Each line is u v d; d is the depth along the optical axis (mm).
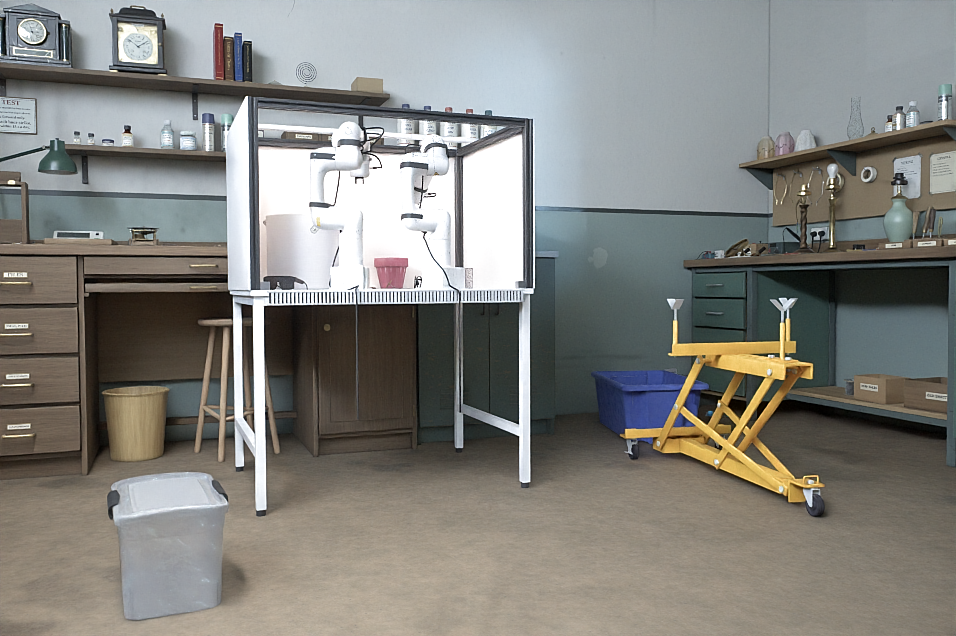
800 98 4836
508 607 1865
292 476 3163
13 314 3078
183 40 3868
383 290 2701
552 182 4575
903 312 4181
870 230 4369
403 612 1839
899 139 4053
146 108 3819
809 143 4575
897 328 4217
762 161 4798
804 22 4796
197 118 3894
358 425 3562
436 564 2155
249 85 3779
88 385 3293
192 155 3749
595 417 4535
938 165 3948
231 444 3812
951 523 2499
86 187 3738
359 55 4168
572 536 2389
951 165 3883
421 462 3402
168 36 3844
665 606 1866
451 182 3593
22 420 3099
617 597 1921
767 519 2552
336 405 3521
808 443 3764
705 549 2266
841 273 4562
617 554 2228
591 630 1738
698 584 2002
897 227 3994
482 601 1901
